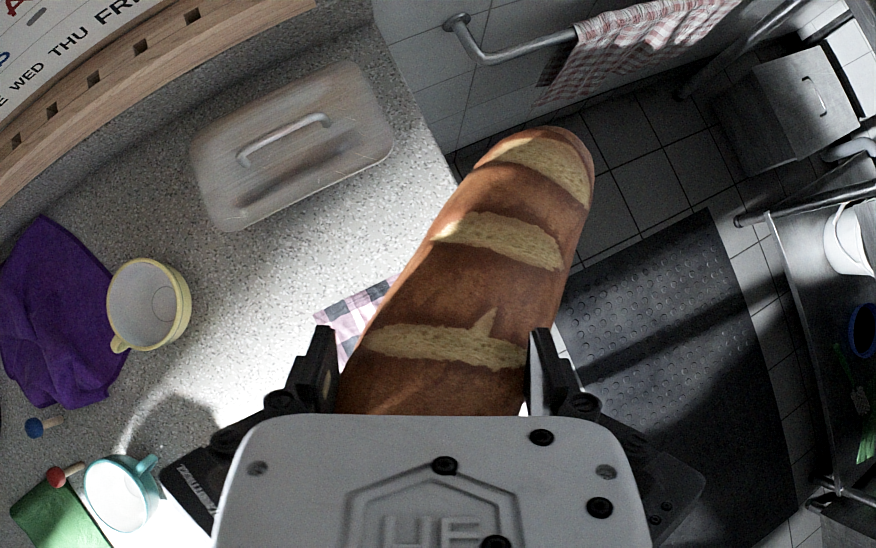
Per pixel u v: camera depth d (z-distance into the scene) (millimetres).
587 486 111
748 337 1439
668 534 127
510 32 724
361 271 502
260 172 440
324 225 502
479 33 688
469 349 199
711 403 1425
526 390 202
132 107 428
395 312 207
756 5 973
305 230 501
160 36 322
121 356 484
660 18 635
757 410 1432
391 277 502
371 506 105
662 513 125
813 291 1255
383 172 507
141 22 337
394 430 127
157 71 337
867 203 830
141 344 438
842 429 1246
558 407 167
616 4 748
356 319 499
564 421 131
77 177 476
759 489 1424
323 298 499
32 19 232
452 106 967
